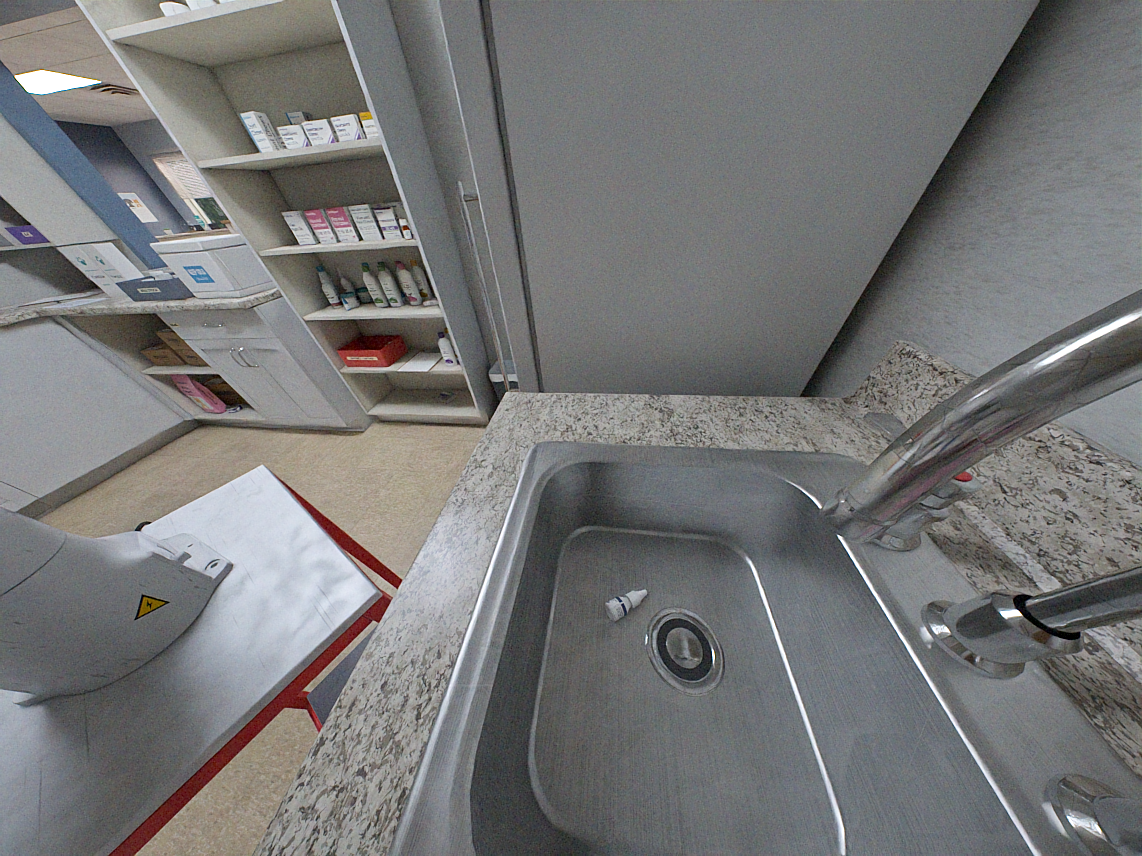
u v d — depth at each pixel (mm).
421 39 1042
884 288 441
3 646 257
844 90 317
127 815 242
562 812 275
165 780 256
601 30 312
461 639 250
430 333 1849
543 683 348
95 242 1748
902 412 381
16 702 299
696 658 353
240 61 1130
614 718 321
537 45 324
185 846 741
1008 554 270
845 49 299
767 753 294
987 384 91
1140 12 232
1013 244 300
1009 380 87
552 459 404
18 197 1413
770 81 320
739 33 301
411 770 194
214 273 1318
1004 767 176
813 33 295
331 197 1407
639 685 341
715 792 278
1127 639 211
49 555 273
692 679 341
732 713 317
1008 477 277
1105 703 195
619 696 335
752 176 373
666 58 319
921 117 323
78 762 269
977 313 326
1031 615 185
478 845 178
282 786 807
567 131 368
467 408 1945
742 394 594
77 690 304
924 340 380
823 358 560
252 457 1921
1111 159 242
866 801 244
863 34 292
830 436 404
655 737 308
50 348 1606
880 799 233
